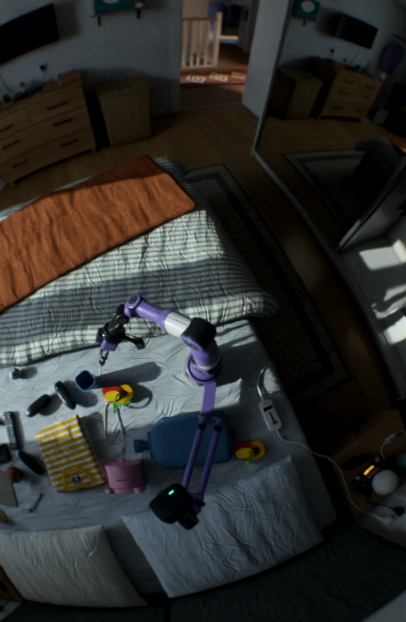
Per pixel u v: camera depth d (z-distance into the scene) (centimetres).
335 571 52.0
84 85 174.3
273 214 199.1
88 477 80.6
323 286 180.0
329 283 181.2
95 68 162.0
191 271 107.5
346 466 90.1
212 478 87.3
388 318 156.8
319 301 175.8
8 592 52.0
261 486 77.9
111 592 57.1
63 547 63.6
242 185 208.2
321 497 84.7
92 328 93.1
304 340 165.3
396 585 28.5
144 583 67.9
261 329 166.4
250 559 65.1
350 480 89.7
